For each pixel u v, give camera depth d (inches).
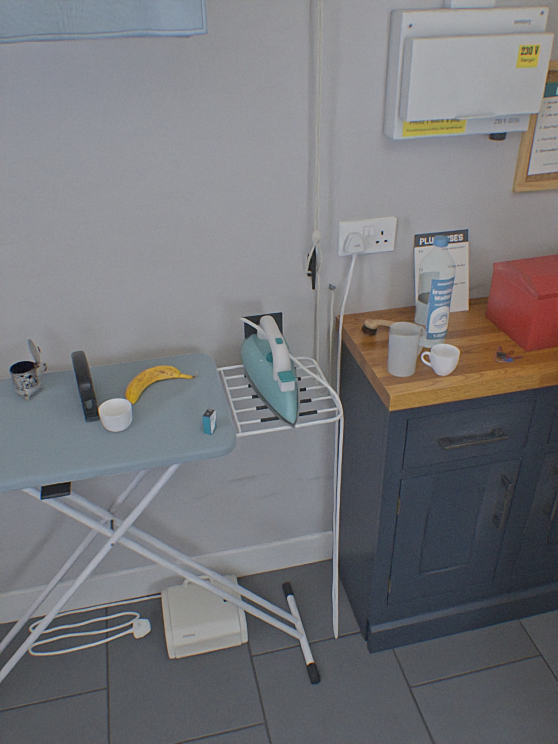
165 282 60.71
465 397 56.65
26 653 74.61
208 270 61.09
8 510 70.17
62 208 55.05
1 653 74.64
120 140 53.31
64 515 72.31
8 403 55.23
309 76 54.13
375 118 57.26
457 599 73.74
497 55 52.58
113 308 60.85
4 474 47.57
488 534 68.84
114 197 55.58
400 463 60.23
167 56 50.88
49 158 52.76
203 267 60.82
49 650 74.90
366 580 71.10
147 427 52.10
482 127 57.29
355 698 69.50
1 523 70.86
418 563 68.63
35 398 55.80
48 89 50.15
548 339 60.05
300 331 66.96
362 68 54.78
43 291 58.43
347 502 74.38
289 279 63.56
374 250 63.67
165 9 38.41
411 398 55.26
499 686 70.35
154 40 50.09
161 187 56.07
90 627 77.44
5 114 50.35
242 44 51.68
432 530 66.89
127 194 55.71
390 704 68.87
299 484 78.18
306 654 73.01
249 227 59.82
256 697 69.78
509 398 59.16
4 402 55.36
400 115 54.68
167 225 57.93
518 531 69.79
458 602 74.10
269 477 76.47
